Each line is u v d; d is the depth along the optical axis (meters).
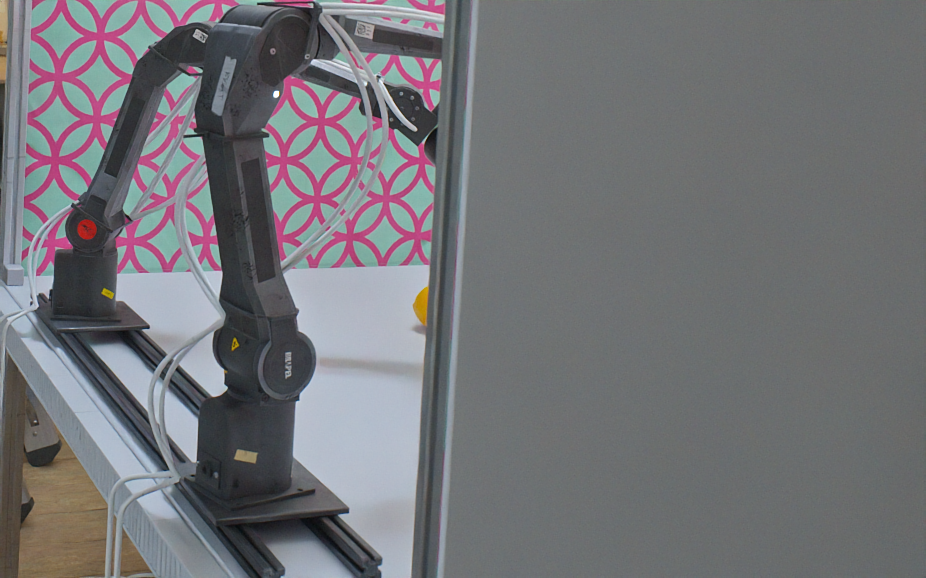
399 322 1.859
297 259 1.197
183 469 1.194
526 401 0.744
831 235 0.807
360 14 1.120
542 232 0.740
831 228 0.806
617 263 0.757
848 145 0.806
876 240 0.819
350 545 1.062
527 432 0.746
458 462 0.732
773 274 0.795
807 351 0.807
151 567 1.144
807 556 0.819
